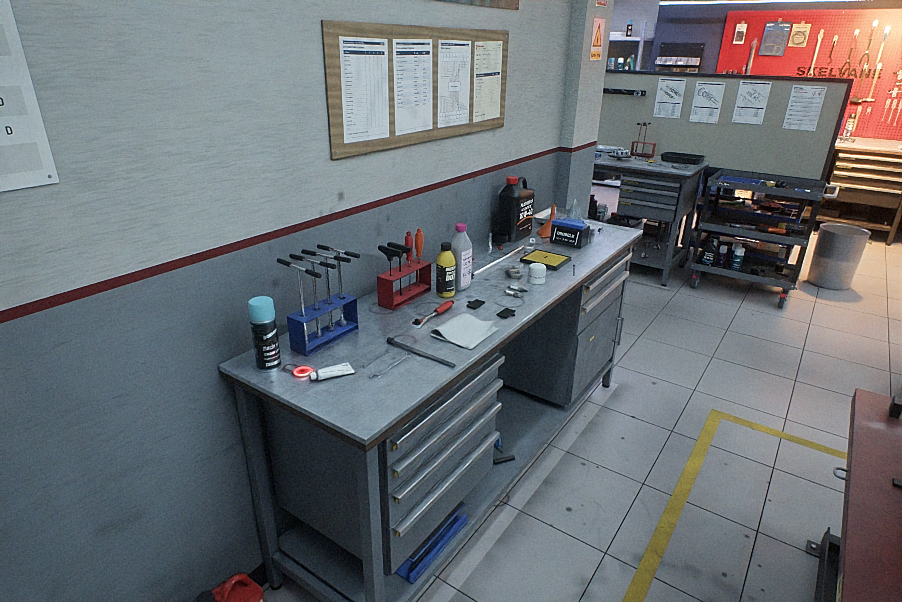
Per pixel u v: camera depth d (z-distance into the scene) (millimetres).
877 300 4278
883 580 1423
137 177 1251
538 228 2762
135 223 1273
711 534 2186
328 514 1679
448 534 1912
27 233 1105
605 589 1956
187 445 1541
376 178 1897
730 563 2064
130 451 1405
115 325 1294
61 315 1194
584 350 2555
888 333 3783
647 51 7193
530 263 2300
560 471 2495
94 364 1277
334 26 1581
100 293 1248
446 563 2042
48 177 1107
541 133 2817
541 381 2614
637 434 2744
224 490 1691
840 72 5808
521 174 2751
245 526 1802
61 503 1295
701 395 3062
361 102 1740
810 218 3811
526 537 2157
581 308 2382
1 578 1228
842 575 1447
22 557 1253
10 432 1170
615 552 2100
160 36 1216
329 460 1574
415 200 2105
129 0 1149
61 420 1248
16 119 1042
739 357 3447
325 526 1714
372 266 1996
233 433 1664
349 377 1503
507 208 2505
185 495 1577
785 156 4192
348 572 1802
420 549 1773
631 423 2823
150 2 1182
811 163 4115
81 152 1147
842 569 1468
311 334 1676
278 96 1499
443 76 2041
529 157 2776
